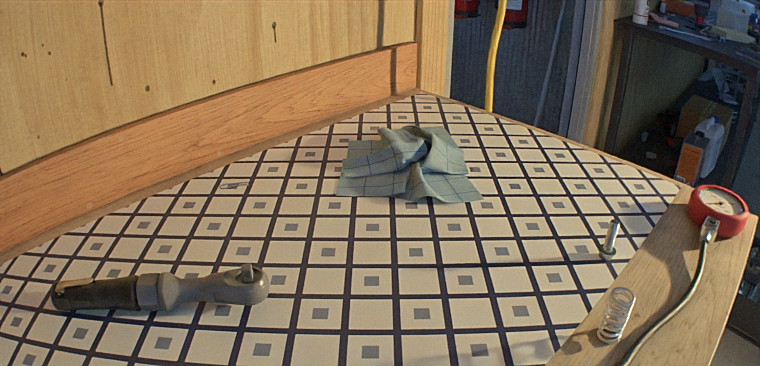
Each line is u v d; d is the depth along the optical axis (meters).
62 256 0.568
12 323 0.454
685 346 0.449
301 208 0.674
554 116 2.509
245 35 0.782
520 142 0.857
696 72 3.740
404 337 0.478
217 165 0.781
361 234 0.624
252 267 0.511
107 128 0.667
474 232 0.629
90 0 0.575
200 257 0.579
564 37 2.301
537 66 2.469
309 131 0.891
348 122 0.924
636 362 0.439
